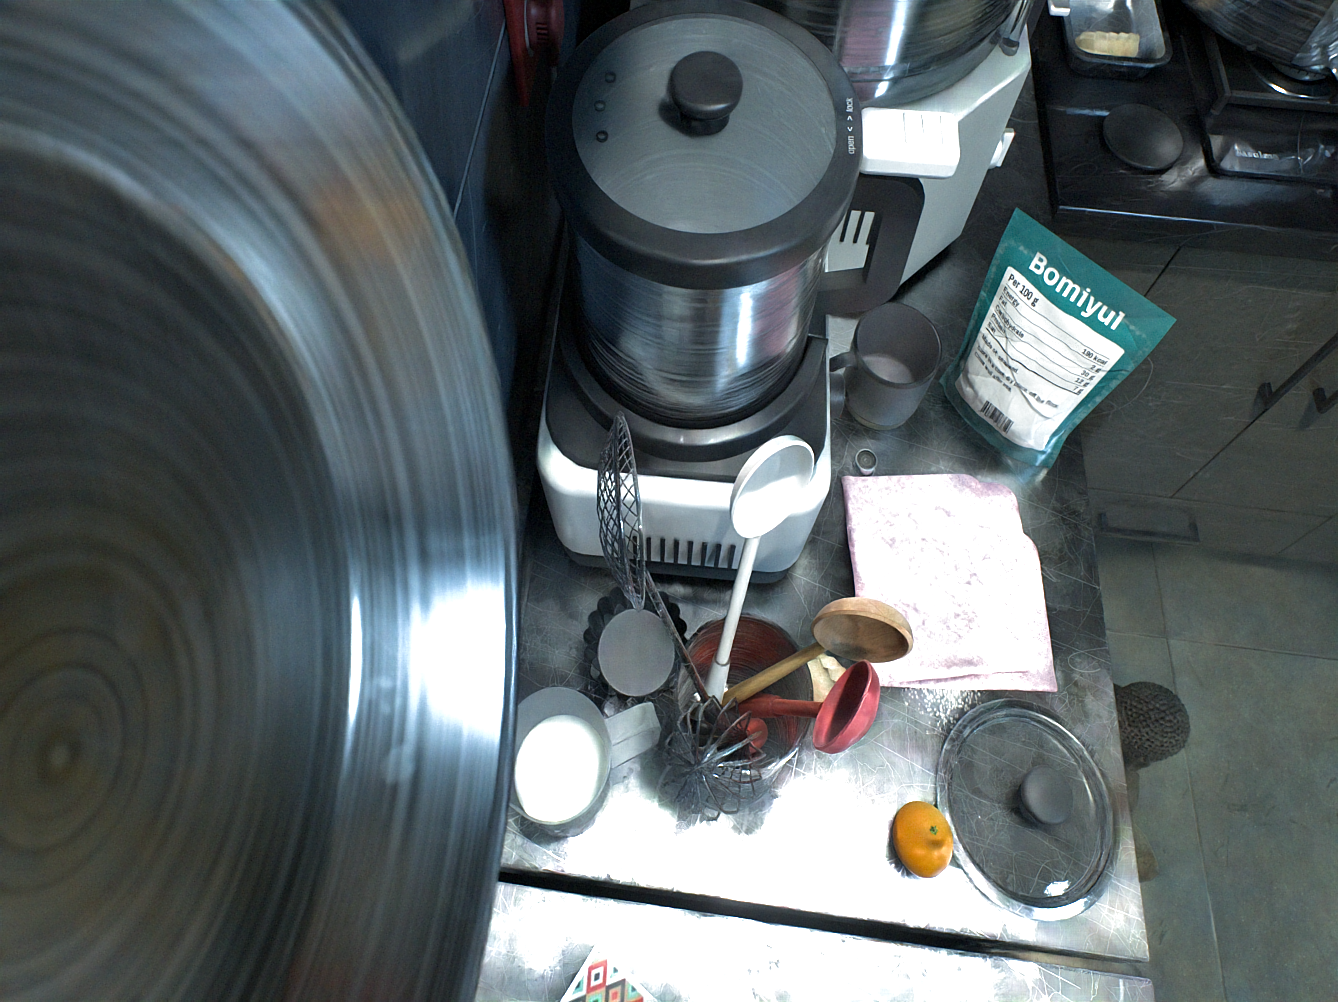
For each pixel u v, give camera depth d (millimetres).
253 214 157
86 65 116
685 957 654
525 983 647
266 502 179
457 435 208
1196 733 1593
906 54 688
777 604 775
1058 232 996
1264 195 972
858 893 673
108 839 140
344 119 149
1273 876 1489
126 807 144
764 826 694
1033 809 650
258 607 177
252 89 136
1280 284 1065
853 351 804
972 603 766
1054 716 720
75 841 134
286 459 185
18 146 121
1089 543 801
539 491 793
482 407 207
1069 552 797
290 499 187
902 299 922
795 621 768
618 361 596
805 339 641
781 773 712
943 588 772
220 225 156
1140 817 1531
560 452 647
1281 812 1534
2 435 120
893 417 826
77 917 134
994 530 797
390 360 193
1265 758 1574
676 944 658
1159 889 1481
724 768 541
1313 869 1494
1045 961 1434
